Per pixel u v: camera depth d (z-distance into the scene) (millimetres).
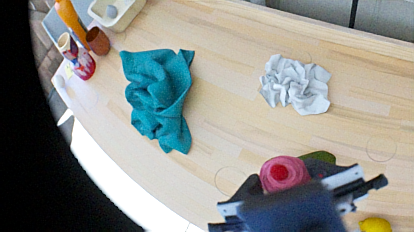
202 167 423
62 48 436
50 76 1197
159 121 453
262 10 696
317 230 72
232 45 670
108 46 606
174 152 438
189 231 796
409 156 448
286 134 499
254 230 72
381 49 641
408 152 456
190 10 762
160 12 752
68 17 504
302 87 571
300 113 532
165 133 437
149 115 452
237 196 190
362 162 449
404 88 576
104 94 510
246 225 73
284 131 504
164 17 737
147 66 552
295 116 531
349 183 191
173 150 441
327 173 214
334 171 215
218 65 622
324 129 508
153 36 679
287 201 82
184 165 419
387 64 629
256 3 778
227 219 153
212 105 539
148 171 386
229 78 596
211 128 496
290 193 91
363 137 492
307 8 810
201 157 441
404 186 397
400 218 341
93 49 555
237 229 150
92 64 551
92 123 434
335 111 540
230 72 609
